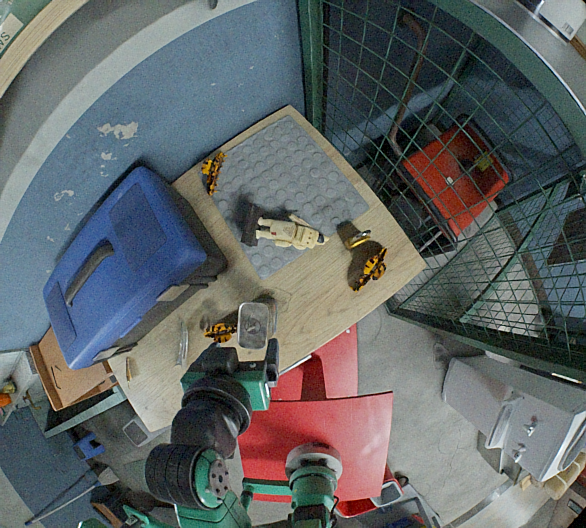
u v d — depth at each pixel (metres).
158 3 0.155
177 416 0.123
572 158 0.422
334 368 1.194
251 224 0.417
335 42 0.380
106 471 1.198
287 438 0.466
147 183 0.318
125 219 0.310
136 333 0.404
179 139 0.426
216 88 0.364
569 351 0.143
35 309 0.469
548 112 0.433
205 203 0.493
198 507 0.066
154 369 0.459
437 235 1.130
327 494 0.295
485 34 0.087
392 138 0.800
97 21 0.124
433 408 1.075
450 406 1.055
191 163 0.515
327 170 0.463
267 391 0.178
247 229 0.411
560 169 0.530
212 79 0.340
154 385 0.454
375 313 1.219
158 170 0.463
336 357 1.202
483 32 0.087
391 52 0.475
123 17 0.144
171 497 0.067
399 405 1.116
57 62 0.131
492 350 0.369
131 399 0.456
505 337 0.351
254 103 0.457
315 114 0.552
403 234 0.430
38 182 0.250
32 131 0.178
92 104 0.231
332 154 0.471
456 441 0.991
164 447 0.093
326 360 1.207
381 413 0.447
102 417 1.343
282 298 0.445
